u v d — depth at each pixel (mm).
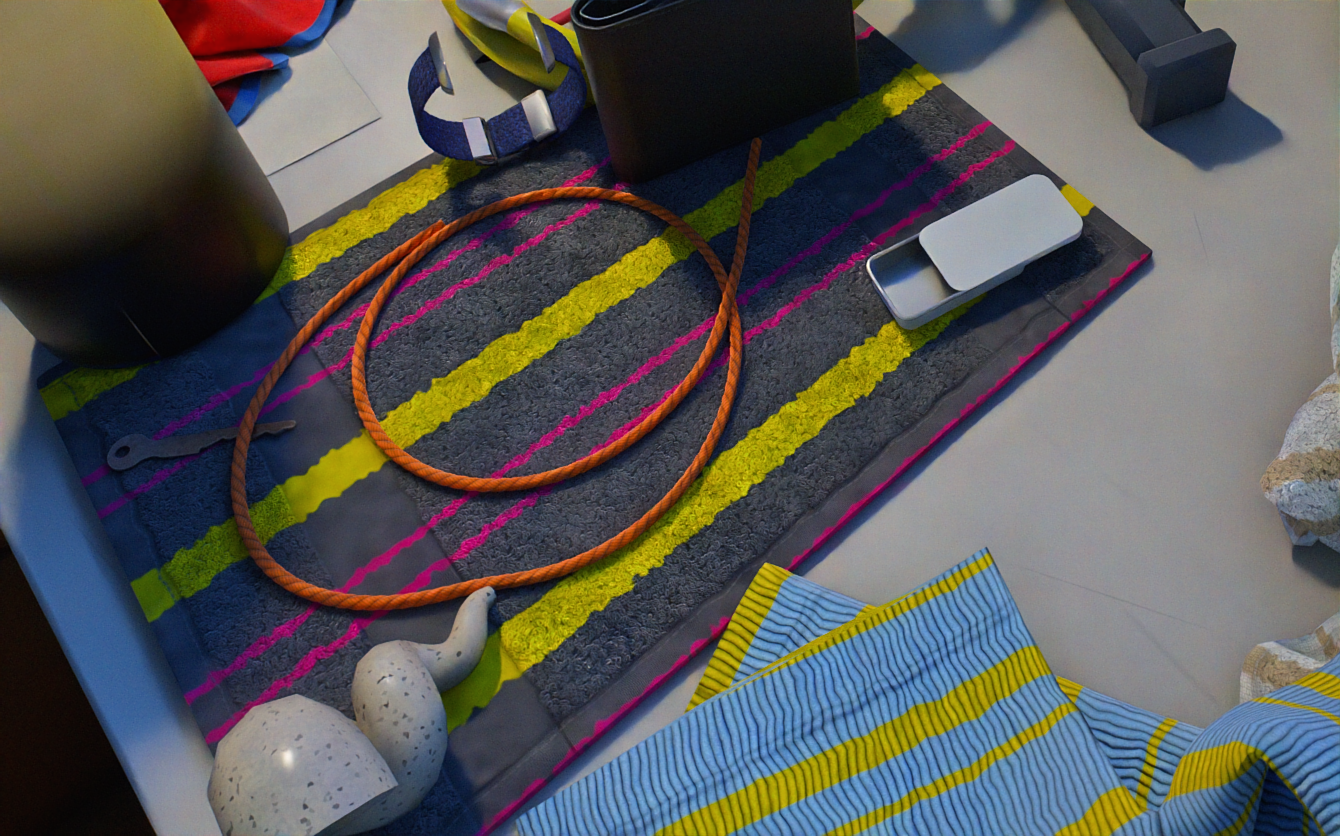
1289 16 610
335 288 489
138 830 998
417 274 494
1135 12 561
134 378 461
